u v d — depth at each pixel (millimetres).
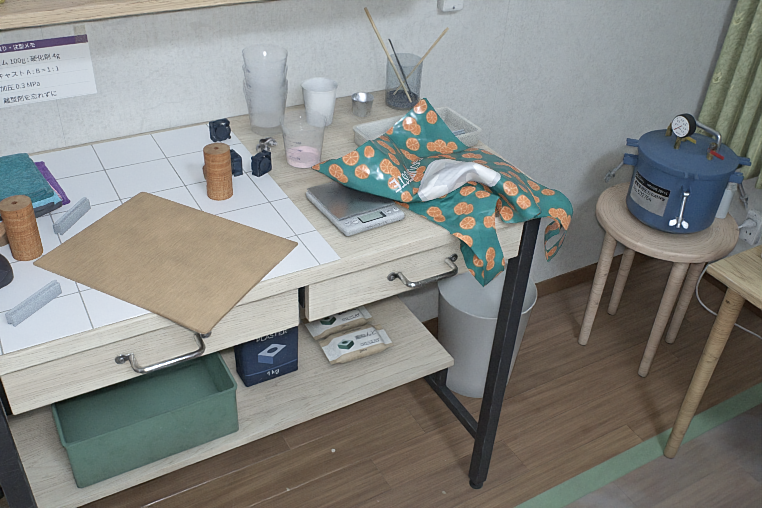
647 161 1697
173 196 1150
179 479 1624
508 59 1662
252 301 996
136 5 1038
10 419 1427
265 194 1169
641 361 1948
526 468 1699
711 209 1714
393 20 1459
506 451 1737
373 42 1463
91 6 1009
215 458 1675
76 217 1076
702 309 2211
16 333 883
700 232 1771
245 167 1235
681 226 1723
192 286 967
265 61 1369
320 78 1379
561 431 1795
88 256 1007
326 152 1296
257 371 1514
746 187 2129
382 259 1077
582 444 1766
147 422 1302
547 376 1946
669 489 1673
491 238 1120
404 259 1123
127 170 1206
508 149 1817
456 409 1629
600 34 1764
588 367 1982
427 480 1658
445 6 1474
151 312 930
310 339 1658
